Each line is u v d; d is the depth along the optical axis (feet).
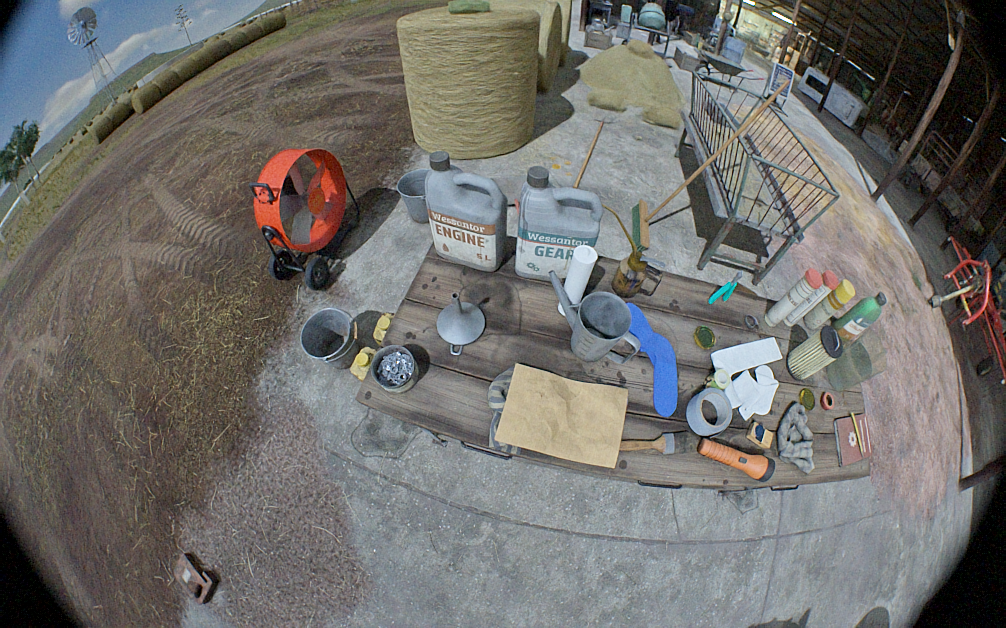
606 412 2.116
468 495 4.035
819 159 10.875
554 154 9.051
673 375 2.290
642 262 2.486
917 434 2.818
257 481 3.830
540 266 2.706
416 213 7.023
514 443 1.953
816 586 1.933
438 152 2.341
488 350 2.493
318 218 6.613
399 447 4.456
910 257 6.818
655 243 6.942
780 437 1.785
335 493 3.916
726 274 6.382
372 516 3.757
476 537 3.640
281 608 2.498
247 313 5.849
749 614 2.134
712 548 3.133
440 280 2.903
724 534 3.235
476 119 7.831
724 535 3.224
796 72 29.411
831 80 14.495
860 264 6.539
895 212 8.969
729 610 2.319
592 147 9.197
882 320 5.181
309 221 6.116
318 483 3.980
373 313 5.919
